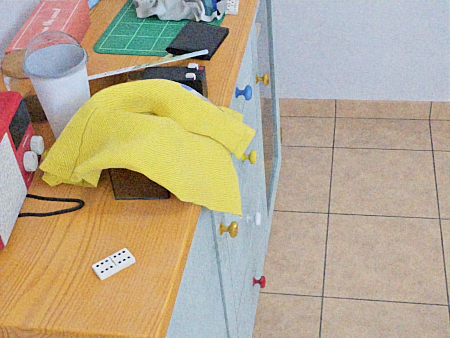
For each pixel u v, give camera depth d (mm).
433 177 2199
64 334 778
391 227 2044
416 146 2327
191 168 928
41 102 995
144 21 1334
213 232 1171
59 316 789
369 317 1798
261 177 1732
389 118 2458
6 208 871
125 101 959
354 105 2446
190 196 895
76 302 803
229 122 1014
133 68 1115
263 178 1773
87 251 866
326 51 2336
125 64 1218
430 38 2245
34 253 871
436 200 2117
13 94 928
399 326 1769
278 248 2016
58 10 1282
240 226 1427
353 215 2096
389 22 2232
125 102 960
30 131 964
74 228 901
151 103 988
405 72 2340
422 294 1842
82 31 1302
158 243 867
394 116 2449
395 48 2288
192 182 907
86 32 1324
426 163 2255
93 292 813
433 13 2189
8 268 855
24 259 865
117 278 827
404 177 2211
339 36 2293
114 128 910
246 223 1509
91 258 856
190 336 1030
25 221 920
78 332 772
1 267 857
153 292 805
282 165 2309
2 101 915
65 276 836
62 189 965
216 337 1240
